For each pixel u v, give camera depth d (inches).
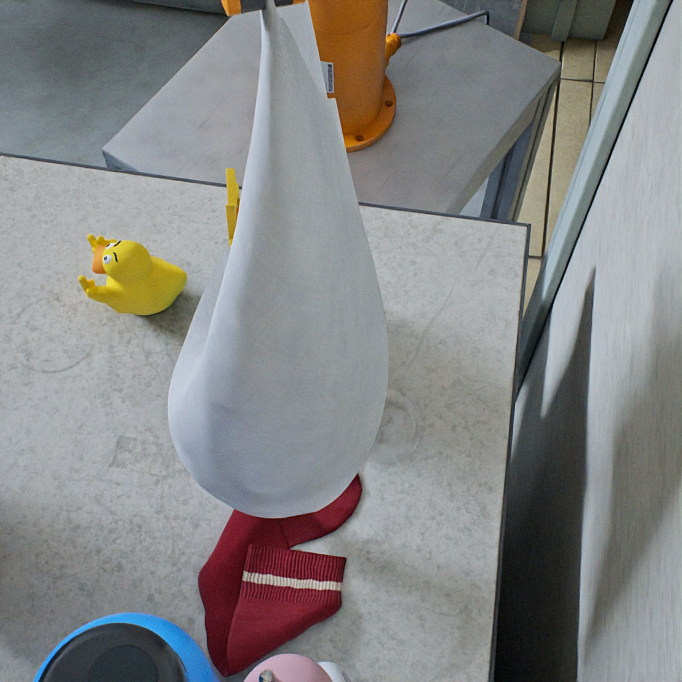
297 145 17.59
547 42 83.92
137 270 30.22
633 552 23.86
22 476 29.88
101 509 29.44
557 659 31.48
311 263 19.57
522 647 38.75
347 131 43.32
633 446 25.22
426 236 33.58
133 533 29.12
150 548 28.93
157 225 33.74
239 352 21.12
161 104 44.70
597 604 26.91
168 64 82.86
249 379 21.70
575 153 79.04
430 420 30.67
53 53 83.24
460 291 32.66
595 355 31.88
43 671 18.75
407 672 27.46
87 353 31.65
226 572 28.19
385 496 29.61
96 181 34.50
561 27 82.71
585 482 30.65
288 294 19.76
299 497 27.03
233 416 22.96
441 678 27.40
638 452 24.64
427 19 46.88
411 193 42.68
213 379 22.26
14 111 80.64
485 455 30.18
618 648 24.14
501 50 46.08
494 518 29.33
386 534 29.11
